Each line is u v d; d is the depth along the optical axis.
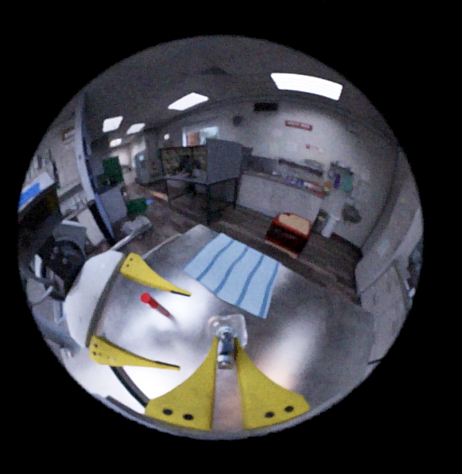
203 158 2.550
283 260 1.600
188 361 0.196
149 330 0.250
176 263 0.466
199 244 0.559
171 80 0.679
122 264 0.109
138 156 3.957
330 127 0.942
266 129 1.865
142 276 0.106
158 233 2.035
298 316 0.288
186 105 1.975
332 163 1.327
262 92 1.146
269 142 2.035
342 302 0.278
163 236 1.972
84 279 0.066
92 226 1.421
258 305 0.334
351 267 1.345
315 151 1.514
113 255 0.103
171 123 3.163
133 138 4.197
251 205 2.779
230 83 0.966
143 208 2.692
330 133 1.033
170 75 0.522
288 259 1.612
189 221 2.353
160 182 5.345
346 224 1.626
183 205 2.957
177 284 0.393
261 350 0.221
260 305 0.333
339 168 1.336
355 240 1.666
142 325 0.257
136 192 4.300
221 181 1.955
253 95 1.366
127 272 0.102
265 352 0.215
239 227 2.221
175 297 0.353
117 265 0.100
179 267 0.452
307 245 1.854
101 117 0.820
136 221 1.896
